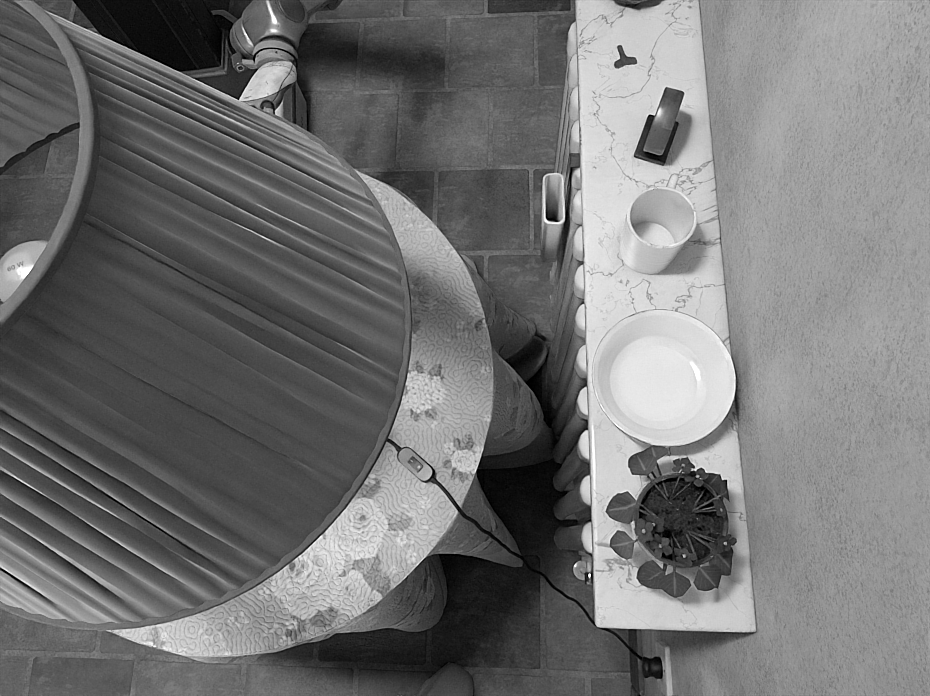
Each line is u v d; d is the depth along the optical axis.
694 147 0.946
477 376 1.016
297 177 0.500
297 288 0.459
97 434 0.370
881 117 0.517
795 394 0.673
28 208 1.991
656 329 0.850
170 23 1.593
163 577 0.483
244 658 1.173
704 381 0.839
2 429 0.341
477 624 1.592
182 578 0.490
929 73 0.458
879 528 0.520
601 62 0.994
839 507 0.583
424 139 1.959
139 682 1.609
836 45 0.589
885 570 0.511
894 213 0.500
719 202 0.917
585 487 0.908
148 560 0.460
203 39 1.651
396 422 1.006
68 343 0.335
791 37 0.683
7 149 0.639
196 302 0.387
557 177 1.172
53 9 2.191
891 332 0.503
